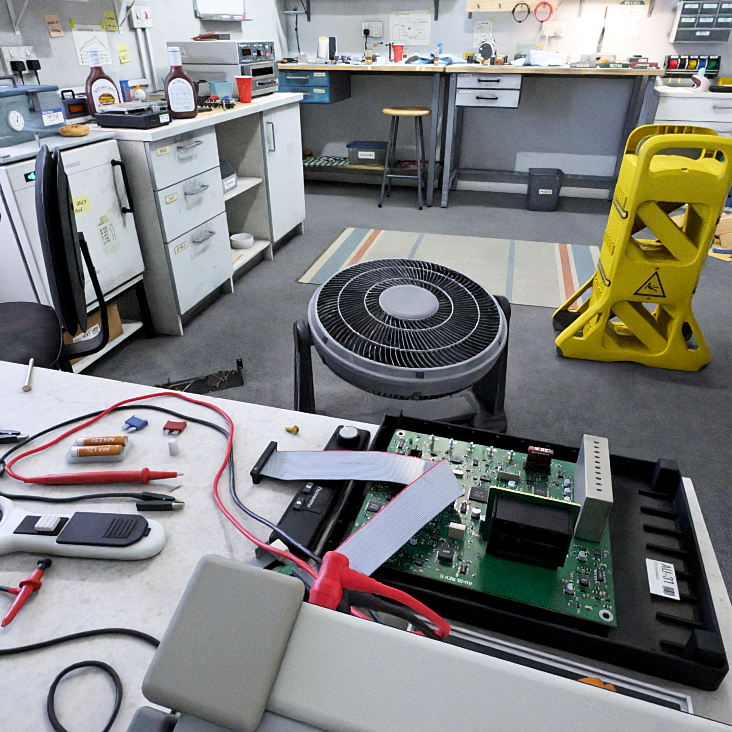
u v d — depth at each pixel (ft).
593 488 1.254
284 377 6.529
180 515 1.456
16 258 5.342
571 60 12.227
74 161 5.573
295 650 0.519
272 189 9.341
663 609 1.205
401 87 13.448
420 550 1.272
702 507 4.733
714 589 1.259
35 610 1.218
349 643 0.518
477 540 1.297
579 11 11.734
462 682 0.488
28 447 1.696
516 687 0.481
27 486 1.551
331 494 1.468
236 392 6.261
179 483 1.560
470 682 0.487
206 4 10.116
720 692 1.063
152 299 7.238
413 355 4.787
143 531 1.337
